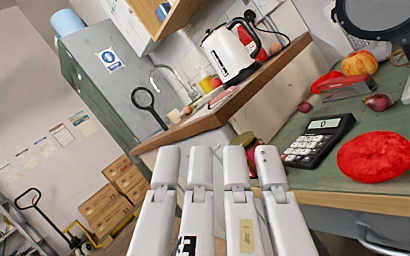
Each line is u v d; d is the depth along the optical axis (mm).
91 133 3857
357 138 352
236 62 844
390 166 277
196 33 1345
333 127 455
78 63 1564
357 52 604
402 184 277
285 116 738
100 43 1661
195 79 1604
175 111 1106
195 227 97
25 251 3137
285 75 779
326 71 904
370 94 511
